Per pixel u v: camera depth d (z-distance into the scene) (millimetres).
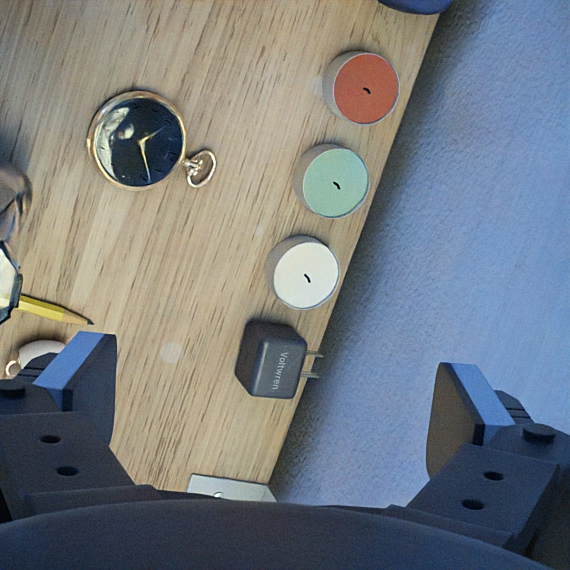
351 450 501
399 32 479
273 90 465
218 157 467
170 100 449
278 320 508
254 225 485
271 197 484
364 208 505
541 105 417
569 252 379
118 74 435
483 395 151
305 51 464
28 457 95
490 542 79
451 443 153
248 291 496
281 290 489
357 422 502
